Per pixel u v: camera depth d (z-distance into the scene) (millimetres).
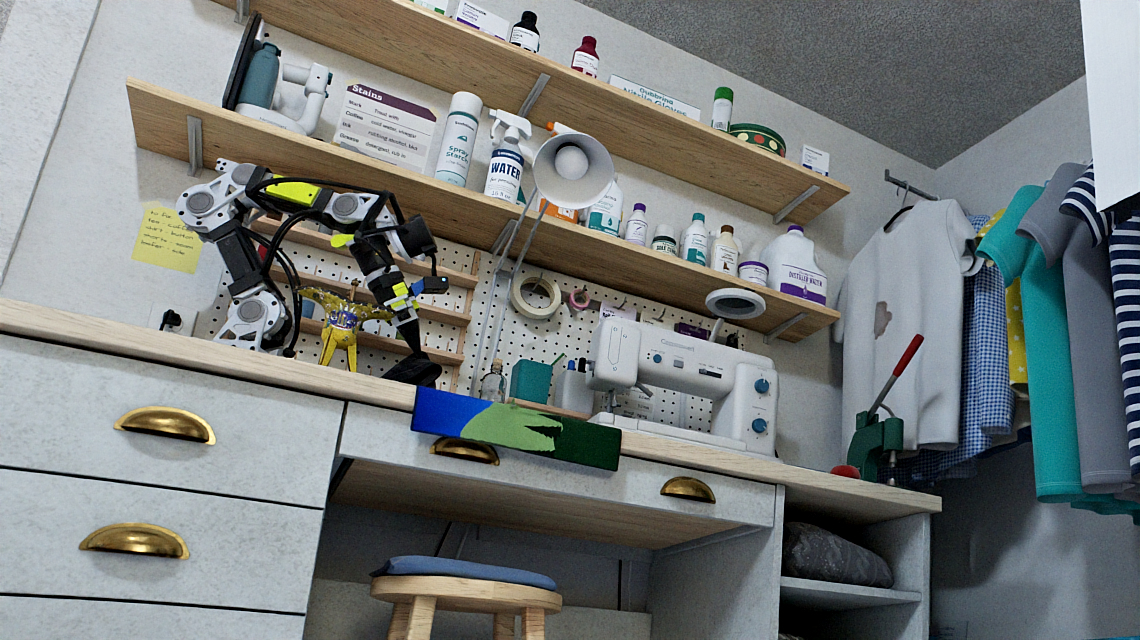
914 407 2113
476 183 1932
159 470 1009
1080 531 2181
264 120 1513
